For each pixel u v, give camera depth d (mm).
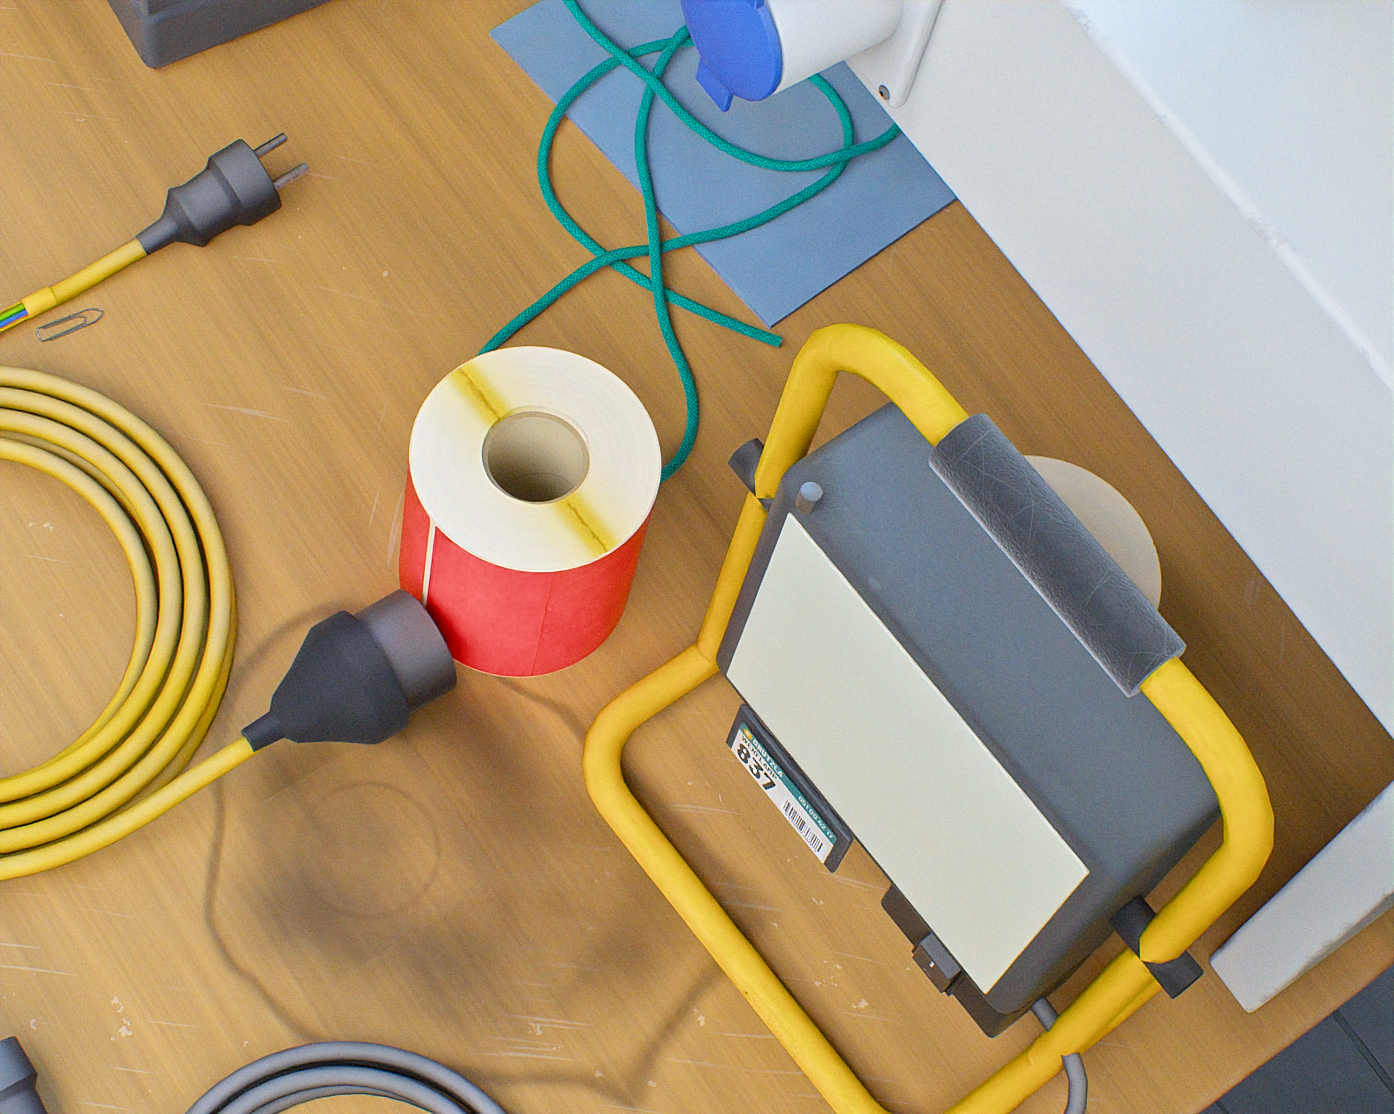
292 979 1017
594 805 1068
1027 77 856
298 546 1102
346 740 1040
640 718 1077
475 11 1241
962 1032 1046
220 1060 999
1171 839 842
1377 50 827
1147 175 825
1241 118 805
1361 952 1086
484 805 1062
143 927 1018
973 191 920
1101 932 932
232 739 1059
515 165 1204
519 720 1081
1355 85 819
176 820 1040
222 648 1058
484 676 1087
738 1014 1037
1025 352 1197
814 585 901
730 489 1143
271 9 1200
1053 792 843
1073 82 835
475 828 1057
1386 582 820
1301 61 820
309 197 1181
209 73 1204
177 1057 997
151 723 1039
